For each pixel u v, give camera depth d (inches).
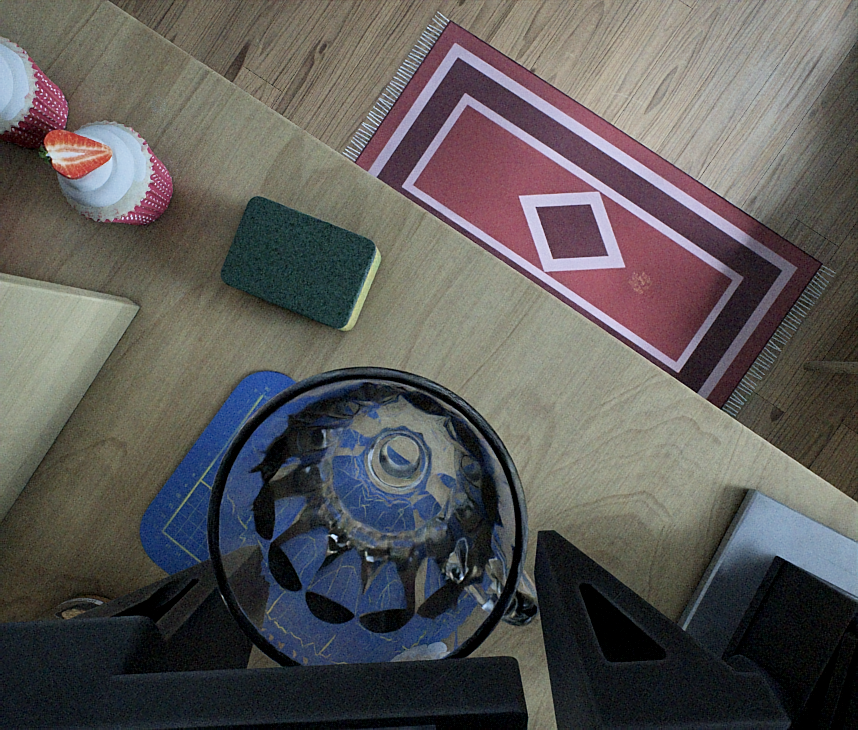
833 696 10.42
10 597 14.74
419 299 14.01
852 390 47.97
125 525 14.53
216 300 14.31
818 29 47.70
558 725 4.26
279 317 14.22
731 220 48.16
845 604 10.90
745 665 12.01
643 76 48.59
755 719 3.15
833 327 47.99
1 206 14.60
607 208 48.75
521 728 2.48
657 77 48.52
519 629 13.99
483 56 49.16
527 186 49.11
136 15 51.09
